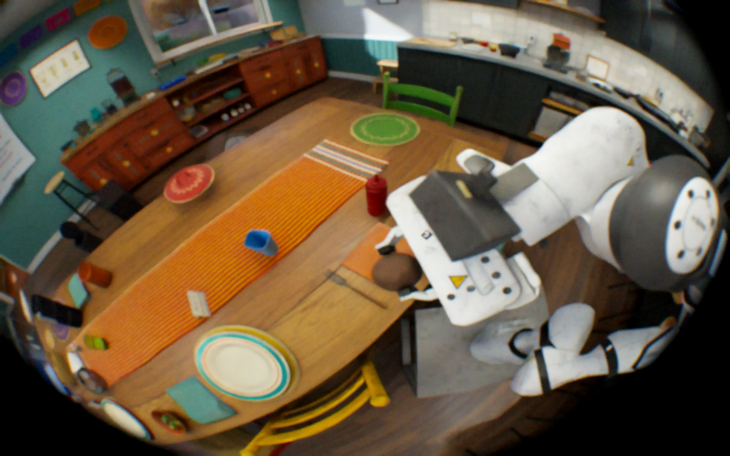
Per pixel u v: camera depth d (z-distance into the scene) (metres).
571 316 0.208
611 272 0.755
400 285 0.226
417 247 0.228
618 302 0.546
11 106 0.649
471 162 0.214
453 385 0.327
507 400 0.343
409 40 1.838
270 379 0.312
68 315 0.301
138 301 0.481
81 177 1.386
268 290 0.535
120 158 1.686
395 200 0.274
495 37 1.674
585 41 1.043
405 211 0.259
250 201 0.783
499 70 1.484
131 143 1.719
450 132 0.955
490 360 0.342
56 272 1.109
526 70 1.314
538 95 1.406
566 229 1.140
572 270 0.906
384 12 2.149
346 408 0.220
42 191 1.242
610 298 0.611
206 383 0.284
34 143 1.049
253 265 0.595
